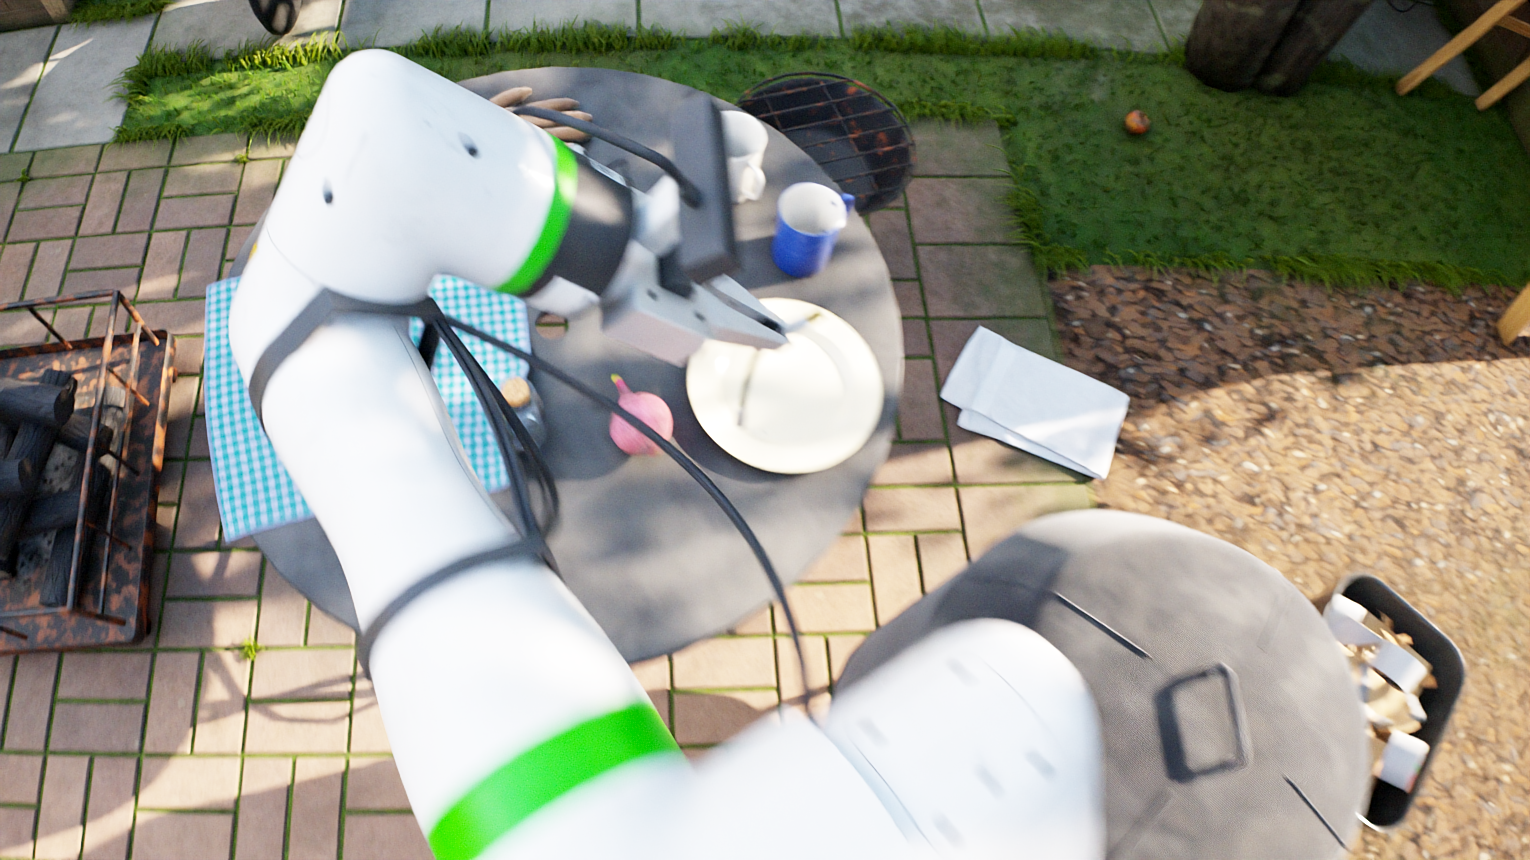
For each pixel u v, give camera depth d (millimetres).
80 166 2281
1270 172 2331
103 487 1817
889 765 359
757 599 982
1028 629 961
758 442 1037
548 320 2106
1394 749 1257
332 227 467
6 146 2313
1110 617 946
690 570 993
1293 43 2262
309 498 479
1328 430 2034
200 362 2059
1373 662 1327
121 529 1824
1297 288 2185
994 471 1979
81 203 2239
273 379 487
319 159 455
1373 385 2084
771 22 2478
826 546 1005
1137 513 1949
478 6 2493
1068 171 2305
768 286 1130
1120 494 1965
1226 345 2114
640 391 1074
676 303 592
